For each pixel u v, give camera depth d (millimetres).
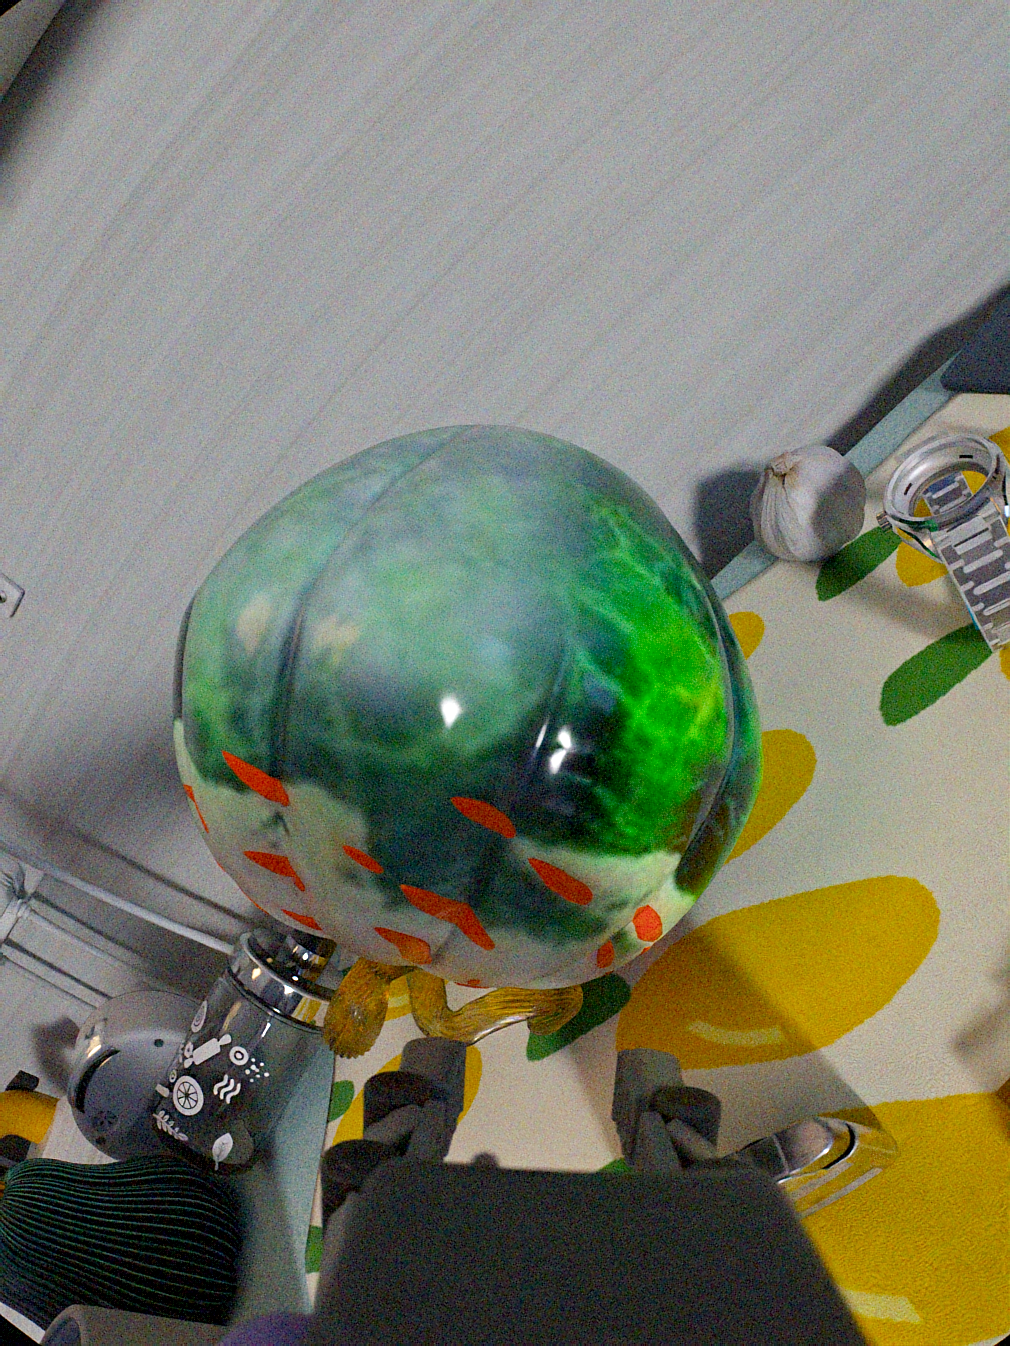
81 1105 292
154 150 243
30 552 322
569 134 267
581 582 147
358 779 132
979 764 171
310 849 139
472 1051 251
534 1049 230
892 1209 119
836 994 165
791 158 280
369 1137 101
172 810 414
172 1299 225
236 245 271
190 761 157
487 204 280
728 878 218
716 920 211
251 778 143
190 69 229
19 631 341
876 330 328
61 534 321
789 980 178
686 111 266
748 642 280
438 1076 119
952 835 166
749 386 337
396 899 137
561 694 135
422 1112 105
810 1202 122
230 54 229
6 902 389
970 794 168
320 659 135
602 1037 213
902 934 161
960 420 251
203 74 231
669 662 144
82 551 327
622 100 261
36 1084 408
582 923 146
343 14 228
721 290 311
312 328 296
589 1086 203
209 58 228
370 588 135
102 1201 240
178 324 284
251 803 145
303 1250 238
